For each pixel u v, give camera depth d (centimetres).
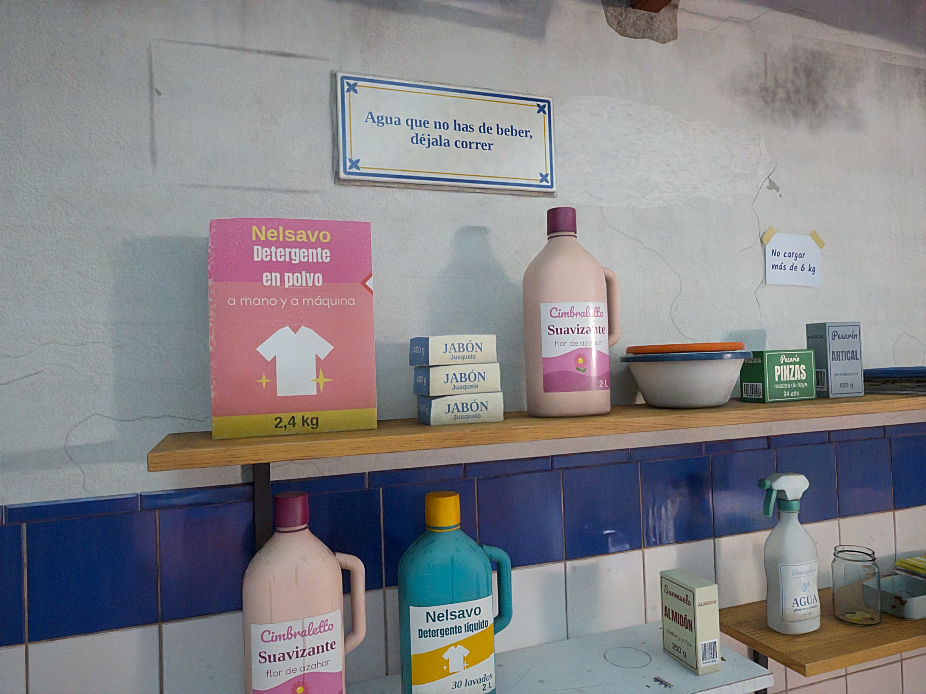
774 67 124.6
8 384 80.5
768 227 122.8
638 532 110.8
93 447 83.4
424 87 99.0
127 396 84.9
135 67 86.6
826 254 127.6
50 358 82.1
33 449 81.2
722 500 117.0
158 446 71.3
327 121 95.0
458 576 82.8
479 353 86.9
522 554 103.4
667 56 116.2
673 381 94.7
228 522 88.6
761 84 123.4
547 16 108.1
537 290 90.3
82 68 84.4
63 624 81.7
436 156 99.2
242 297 77.7
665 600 98.6
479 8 103.9
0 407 80.1
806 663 94.4
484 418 86.3
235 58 91.0
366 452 73.3
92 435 83.4
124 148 85.8
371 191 96.9
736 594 117.4
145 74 87.0
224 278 77.0
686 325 115.6
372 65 97.6
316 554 78.3
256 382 77.9
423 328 99.0
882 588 117.0
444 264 100.5
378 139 96.2
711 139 118.7
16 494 80.4
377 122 96.3
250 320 77.9
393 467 96.7
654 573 111.7
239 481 89.3
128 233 85.6
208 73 89.7
